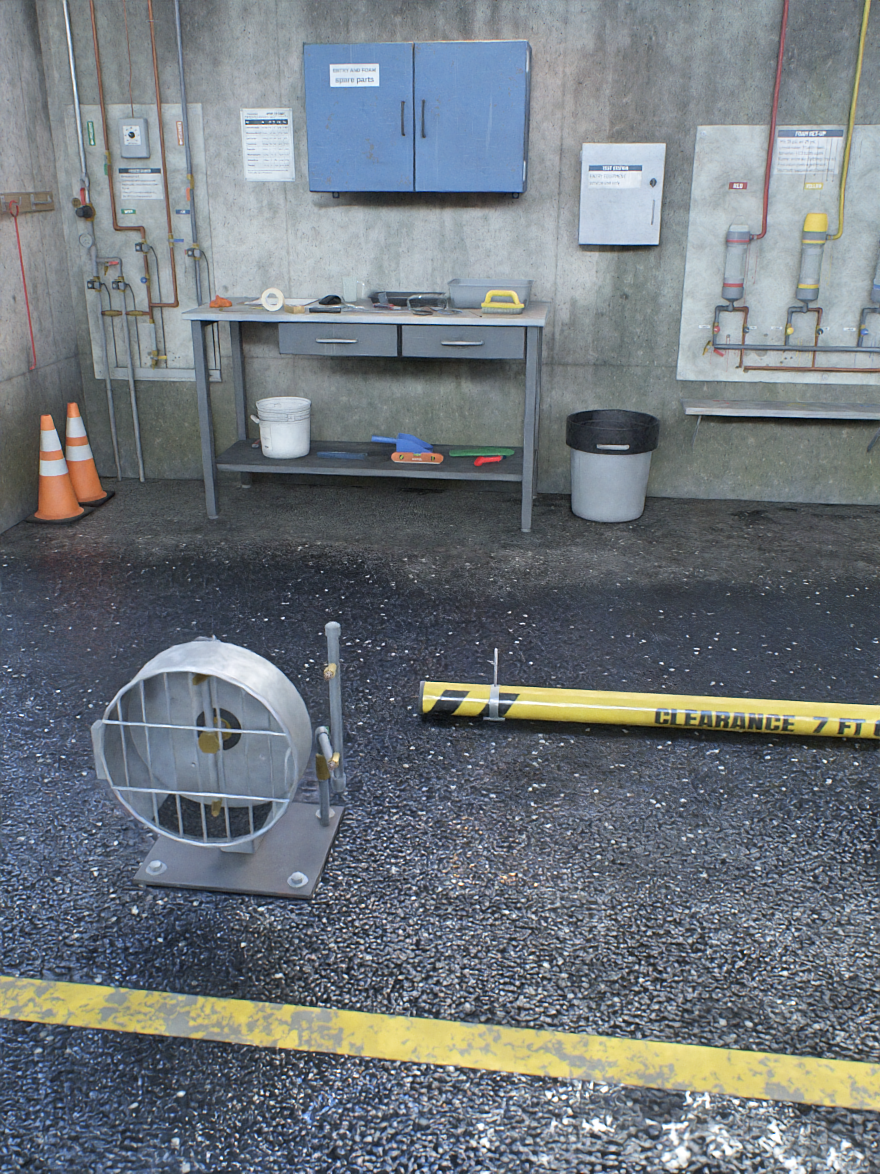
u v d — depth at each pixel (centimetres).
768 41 425.7
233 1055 185.0
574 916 219.5
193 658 205.7
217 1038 188.6
